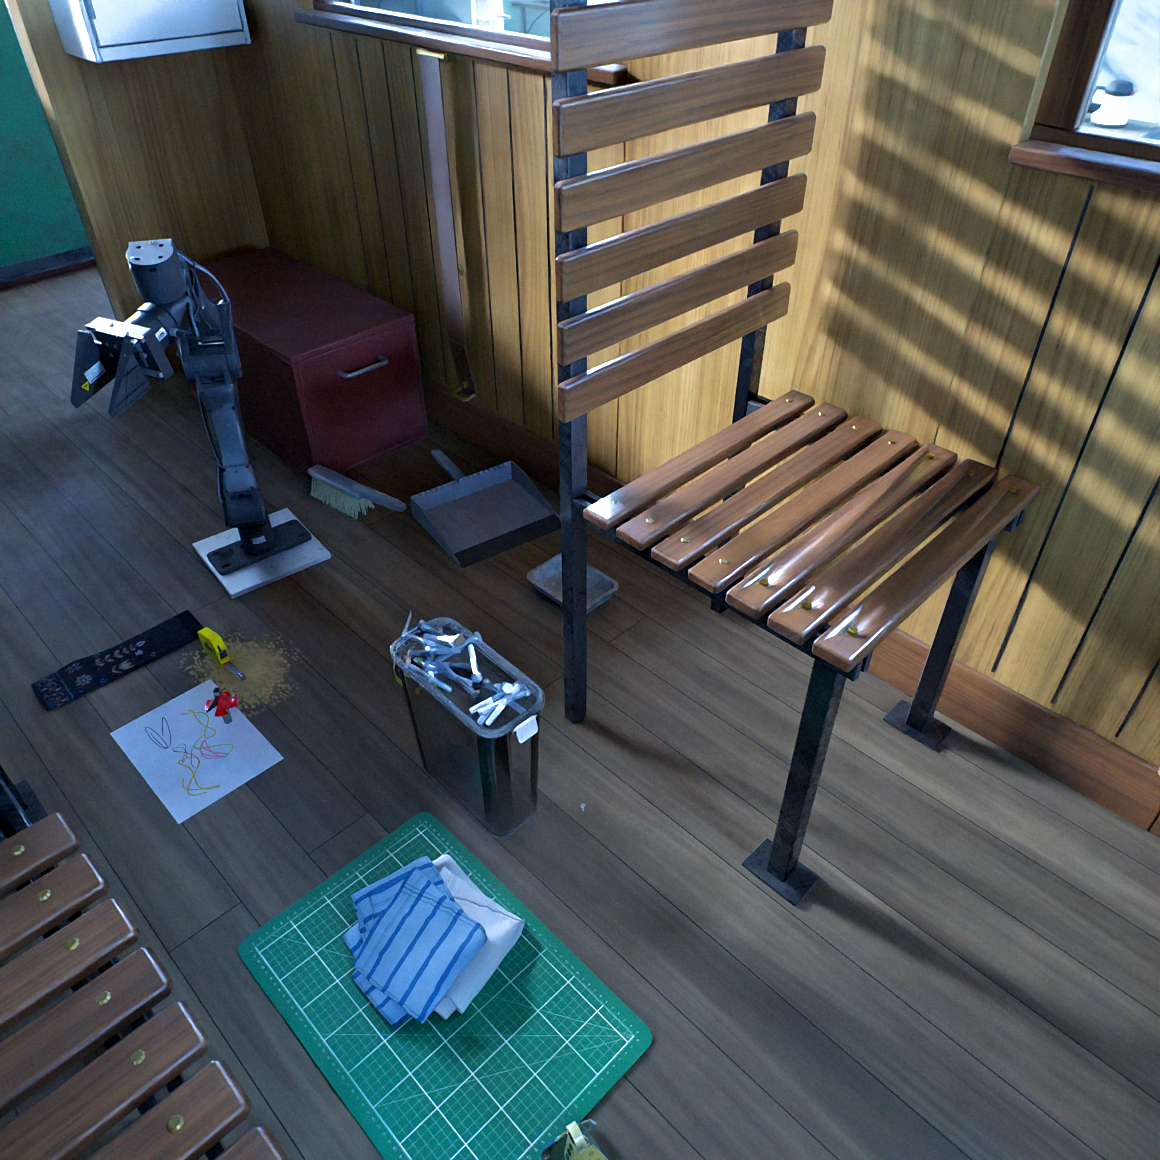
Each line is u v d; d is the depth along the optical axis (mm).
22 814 763
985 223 1052
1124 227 952
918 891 1180
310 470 1878
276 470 1987
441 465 1915
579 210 900
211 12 1879
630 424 1663
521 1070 1004
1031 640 1259
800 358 1325
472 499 1892
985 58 975
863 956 1111
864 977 1090
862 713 1425
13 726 1404
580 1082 995
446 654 1183
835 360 1283
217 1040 1032
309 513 1857
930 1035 1036
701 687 1470
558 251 949
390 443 2027
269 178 2215
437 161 1678
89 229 2078
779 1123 964
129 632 1573
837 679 945
